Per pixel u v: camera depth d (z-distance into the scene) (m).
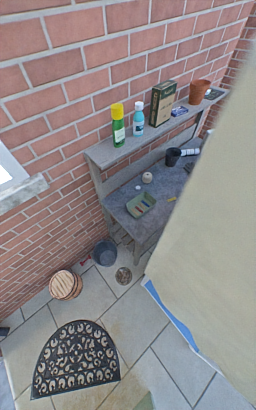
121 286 1.546
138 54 0.650
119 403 1.117
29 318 1.447
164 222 0.978
